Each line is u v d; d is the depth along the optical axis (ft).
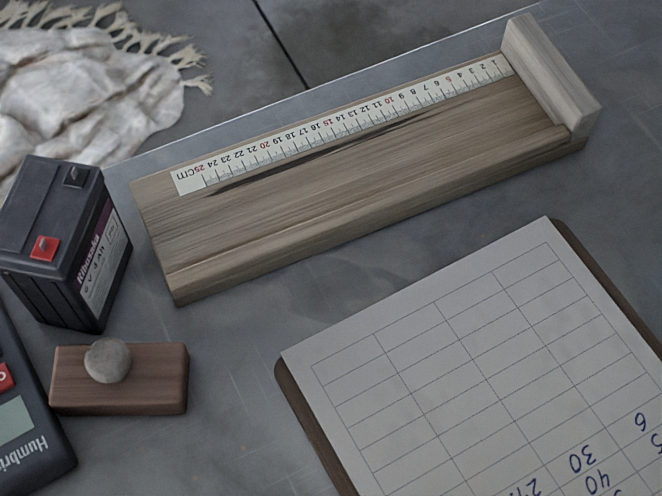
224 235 1.785
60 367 1.602
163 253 1.764
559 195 1.896
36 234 1.471
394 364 1.671
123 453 1.604
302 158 1.885
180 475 1.583
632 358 1.676
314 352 1.685
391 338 1.699
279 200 1.829
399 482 1.554
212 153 1.892
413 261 1.812
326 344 1.693
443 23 5.761
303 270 1.802
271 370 1.688
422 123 1.934
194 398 1.659
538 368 1.666
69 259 1.479
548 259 1.789
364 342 1.695
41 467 1.505
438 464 1.571
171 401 1.570
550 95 1.892
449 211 1.875
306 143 1.904
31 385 1.591
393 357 1.679
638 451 1.581
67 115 5.225
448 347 1.689
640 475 1.558
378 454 1.581
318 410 1.624
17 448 1.521
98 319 1.684
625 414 1.618
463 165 1.819
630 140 1.973
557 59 1.885
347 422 1.612
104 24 5.763
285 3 5.858
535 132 1.920
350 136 1.915
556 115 1.900
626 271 1.798
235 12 5.816
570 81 1.853
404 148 1.898
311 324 1.738
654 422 1.609
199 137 1.979
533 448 1.585
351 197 1.833
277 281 1.789
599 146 1.964
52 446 1.520
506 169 1.872
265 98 5.435
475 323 1.715
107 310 1.727
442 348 1.688
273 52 5.632
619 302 1.747
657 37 2.136
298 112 2.016
